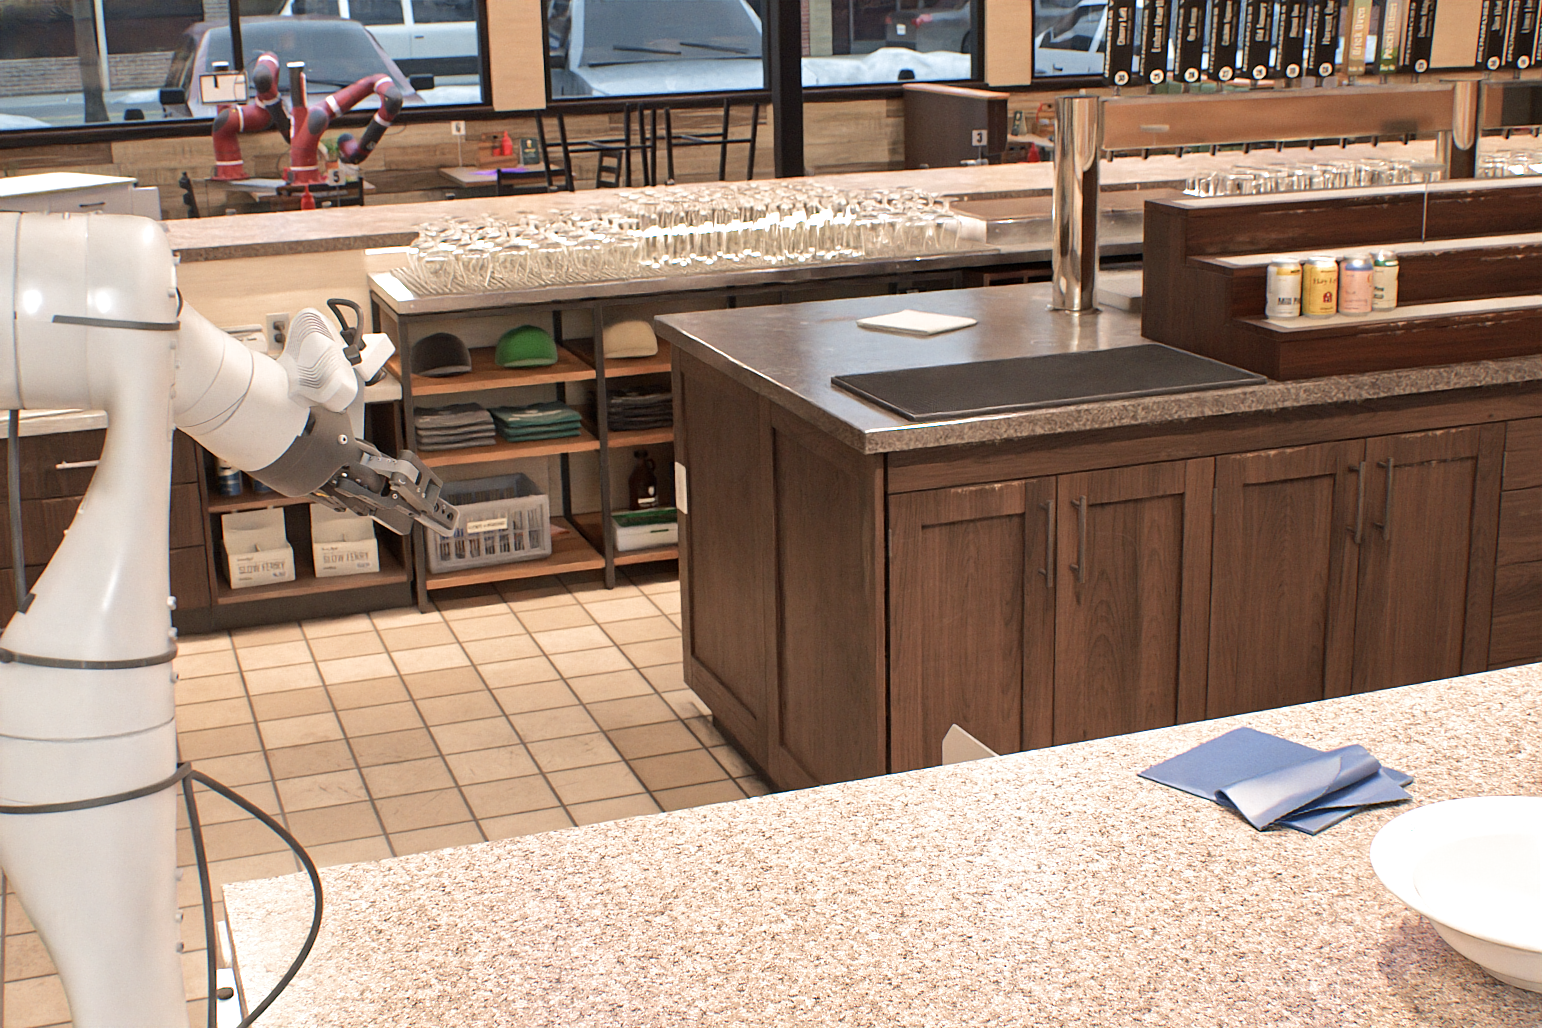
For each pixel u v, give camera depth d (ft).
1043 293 16.211
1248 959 5.223
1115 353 13.552
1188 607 12.902
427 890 5.746
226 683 17.606
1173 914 5.482
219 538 20.242
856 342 14.366
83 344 2.921
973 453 12.093
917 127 39.173
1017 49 40.342
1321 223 13.923
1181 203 13.811
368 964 5.323
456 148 37.011
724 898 5.653
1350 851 5.827
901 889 5.679
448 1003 5.113
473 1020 5.027
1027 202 21.873
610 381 21.273
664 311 21.281
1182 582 12.838
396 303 18.467
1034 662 12.610
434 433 19.199
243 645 18.589
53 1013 12.030
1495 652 13.880
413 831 14.500
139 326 2.940
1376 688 13.597
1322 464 12.981
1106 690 12.879
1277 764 6.433
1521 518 13.661
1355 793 6.136
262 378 4.271
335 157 36.318
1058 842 5.949
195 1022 11.903
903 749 12.445
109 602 2.991
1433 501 13.397
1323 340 12.759
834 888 5.696
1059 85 40.744
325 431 4.402
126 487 2.989
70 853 3.010
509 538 19.715
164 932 3.145
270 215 21.705
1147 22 15.252
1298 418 12.827
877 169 39.927
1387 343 12.934
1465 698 6.978
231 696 17.287
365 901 5.686
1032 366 13.177
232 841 14.396
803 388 12.891
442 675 17.676
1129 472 12.499
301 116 32.963
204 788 15.345
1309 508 13.064
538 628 18.859
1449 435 13.274
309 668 17.935
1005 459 12.177
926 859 5.863
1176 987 5.094
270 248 19.638
